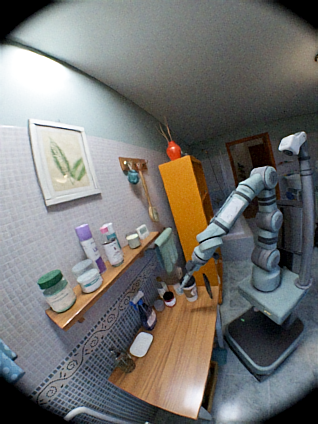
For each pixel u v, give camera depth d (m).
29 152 0.343
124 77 0.759
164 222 1.188
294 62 0.658
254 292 0.583
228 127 2.616
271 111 1.941
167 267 0.911
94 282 0.369
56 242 0.396
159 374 0.351
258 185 0.485
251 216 3.430
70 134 0.492
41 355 0.219
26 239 0.309
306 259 0.443
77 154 0.520
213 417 0.349
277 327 0.678
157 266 0.943
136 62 0.652
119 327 0.522
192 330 0.525
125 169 0.805
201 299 0.698
